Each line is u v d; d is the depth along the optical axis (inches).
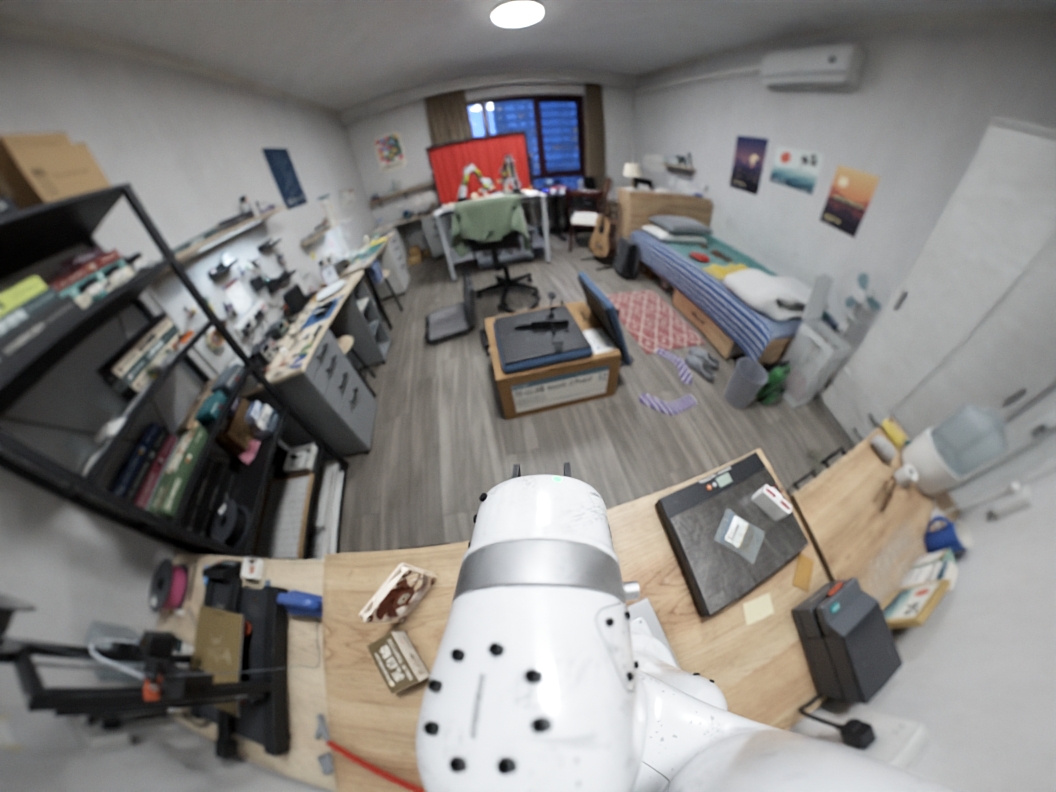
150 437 16.79
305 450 49.35
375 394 75.76
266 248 44.94
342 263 75.29
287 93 36.65
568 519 4.84
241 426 34.54
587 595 3.13
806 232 52.38
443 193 105.70
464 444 62.08
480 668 2.26
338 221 88.24
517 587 3.21
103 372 10.53
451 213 92.89
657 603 14.23
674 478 50.94
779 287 49.59
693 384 65.72
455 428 65.19
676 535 15.93
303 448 49.73
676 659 11.16
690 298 77.51
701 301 72.52
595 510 5.31
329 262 80.81
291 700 10.55
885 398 32.39
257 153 35.70
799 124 33.63
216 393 25.95
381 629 14.33
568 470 6.87
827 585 10.60
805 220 50.64
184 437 20.81
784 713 6.62
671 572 15.39
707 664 10.67
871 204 27.56
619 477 53.02
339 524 49.59
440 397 72.16
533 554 3.65
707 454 52.92
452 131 100.86
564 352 54.34
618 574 3.89
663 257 83.94
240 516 25.94
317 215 71.85
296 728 8.95
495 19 32.22
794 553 12.57
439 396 72.44
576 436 60.30
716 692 4.12
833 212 39.74
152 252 16.95
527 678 2.00
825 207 41.49
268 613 14.14
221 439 31.41
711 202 89.32
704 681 4.63
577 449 58.25
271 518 39.17
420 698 11.15
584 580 3.34
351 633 13.90
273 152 41.53
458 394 72.07
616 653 2.47
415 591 15.60
